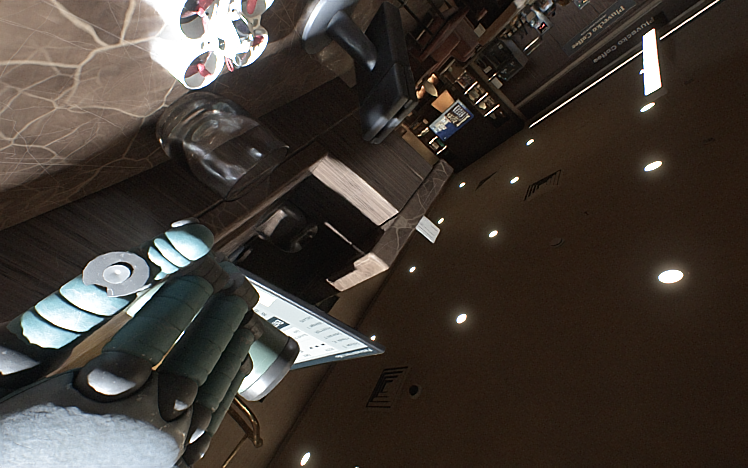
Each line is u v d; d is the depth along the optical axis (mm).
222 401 162
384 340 4266
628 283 2309
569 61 6567
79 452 108
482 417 2316
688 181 2693
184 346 136
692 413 1607
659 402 1707
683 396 1668
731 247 2064
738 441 1470
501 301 3104
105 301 119
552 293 2717
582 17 6166
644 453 1614
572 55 6521
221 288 150
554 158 4849
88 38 214
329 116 587
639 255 2430
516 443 2027
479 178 6874
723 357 1686
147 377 120
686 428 1584
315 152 533
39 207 308
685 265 2149
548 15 6105
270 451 4061
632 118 4145
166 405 123
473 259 4178
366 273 535
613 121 4444
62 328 116
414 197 611
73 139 268
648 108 4056
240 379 172
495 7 2395
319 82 581
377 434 2995
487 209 5170
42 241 315
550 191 4125
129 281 121
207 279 145
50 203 314
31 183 278
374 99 409
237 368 159
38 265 307
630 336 2026
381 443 2873
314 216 689
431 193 643
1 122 220
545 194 4157
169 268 128
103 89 249
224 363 154
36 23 190
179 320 130
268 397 4258
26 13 184
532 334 2536
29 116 229
